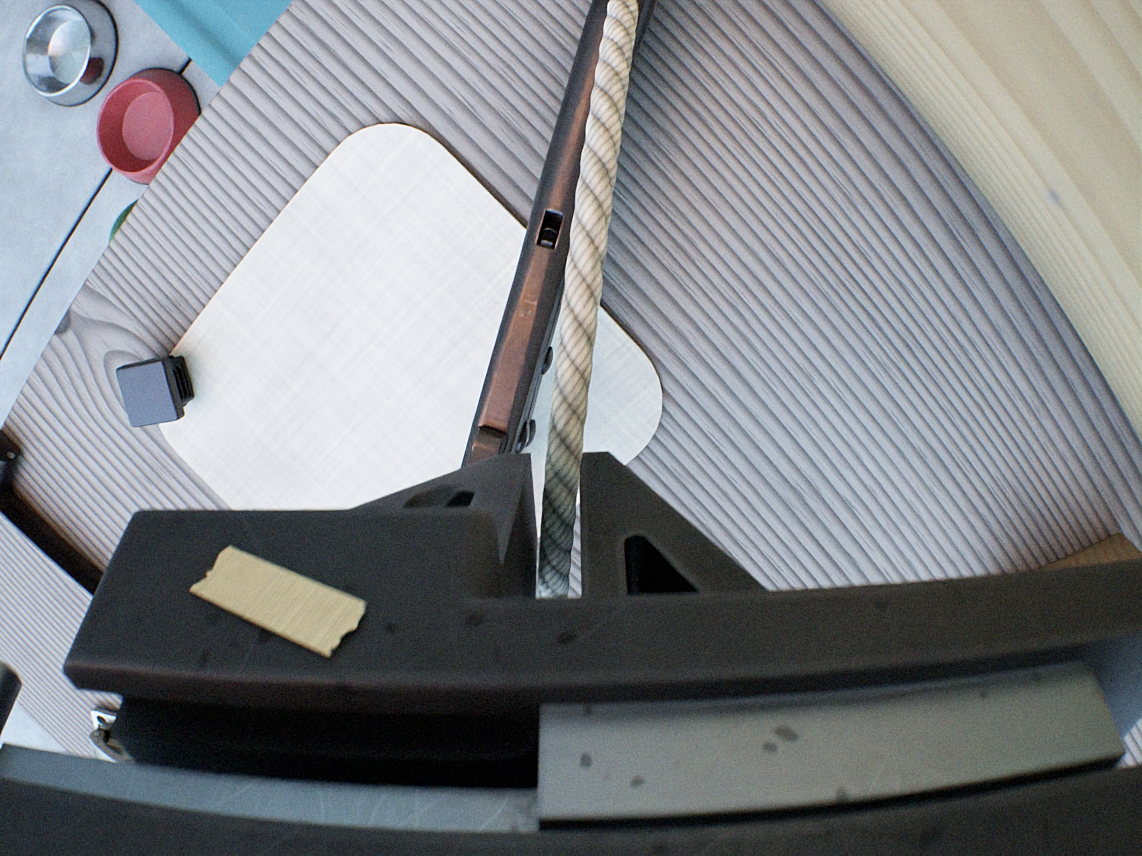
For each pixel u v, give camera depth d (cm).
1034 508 28.7
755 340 27.9
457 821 5.0
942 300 26.6
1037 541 29.1
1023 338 26.6
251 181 27.9
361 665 5.1
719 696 5.1
